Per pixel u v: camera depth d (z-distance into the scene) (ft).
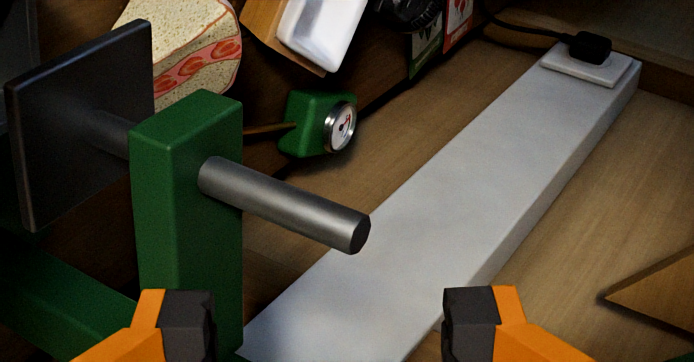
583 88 3.021
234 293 1.164
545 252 2.471
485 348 0.572
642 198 2.734
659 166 2.908
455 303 0.588
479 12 3.381
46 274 1.332
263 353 1.865
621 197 2.732
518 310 0.577
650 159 2.943
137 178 0.990
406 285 2.084
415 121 3.050
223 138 1.023
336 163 2.795
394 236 2.242
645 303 2.033
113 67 1.096
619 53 3.232
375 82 2.801
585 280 2.373
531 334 0.550
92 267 1.891
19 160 1.013
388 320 1.978
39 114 1.008
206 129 0.987
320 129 2.390
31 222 1.060
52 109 1.025
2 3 1.305
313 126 2.351
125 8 1.694
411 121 3.049
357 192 2.666
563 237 2.535
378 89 2.837
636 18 4.050
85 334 1.242
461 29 3.229
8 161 1.517
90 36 1.652
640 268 2.429
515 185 2.474
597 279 2.379
